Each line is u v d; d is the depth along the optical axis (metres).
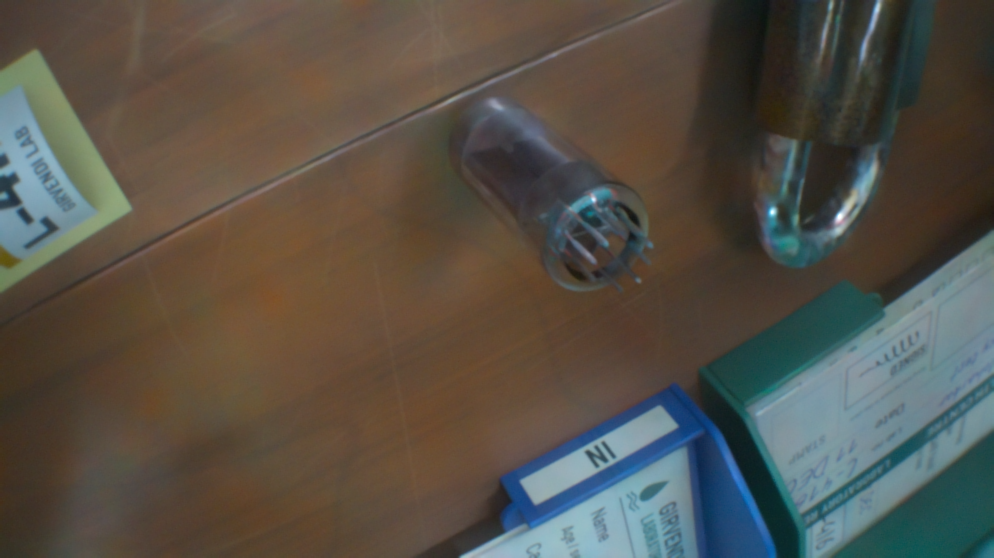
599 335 0.265
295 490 0.246
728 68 0.233
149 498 0.226
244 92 0.183
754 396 0.278
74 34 0.160
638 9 0.213
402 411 0.248
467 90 0.206
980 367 0.359
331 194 0.204
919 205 0.303
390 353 0.235
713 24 0.224
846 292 0.299
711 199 0.256
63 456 0.207
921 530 0.388
